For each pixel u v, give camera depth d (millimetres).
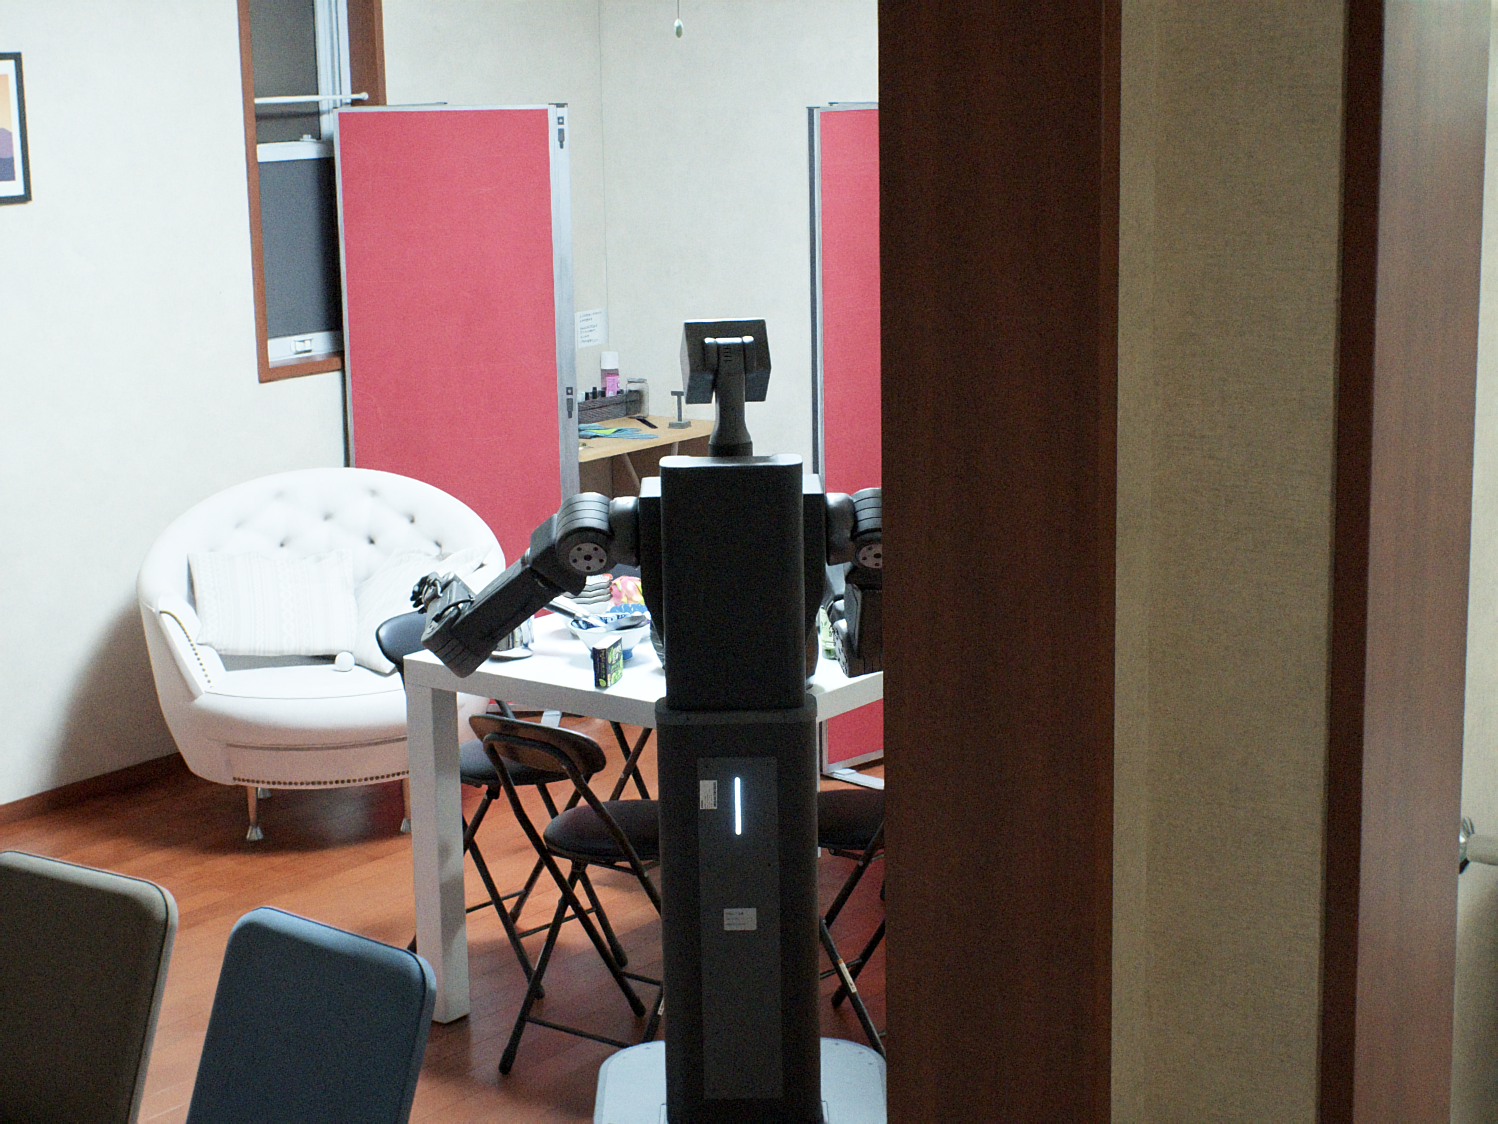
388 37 6973
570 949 5317
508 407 6927
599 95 7675
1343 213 1231
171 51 6398
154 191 6401
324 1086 3952
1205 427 1293
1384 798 1294
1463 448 1328
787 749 3685
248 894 5695
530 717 7108
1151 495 1317
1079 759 1301
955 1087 1382
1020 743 1320
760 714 3673
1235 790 1317
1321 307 1245
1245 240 1263
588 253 7710
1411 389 1268
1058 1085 1342
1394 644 1284
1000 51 1260
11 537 6170
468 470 6961
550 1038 4852
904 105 1298
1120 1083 1359
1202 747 1324
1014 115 1261
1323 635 1273
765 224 7400
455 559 6086
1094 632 1283
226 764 5949
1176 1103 1369
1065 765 1306
